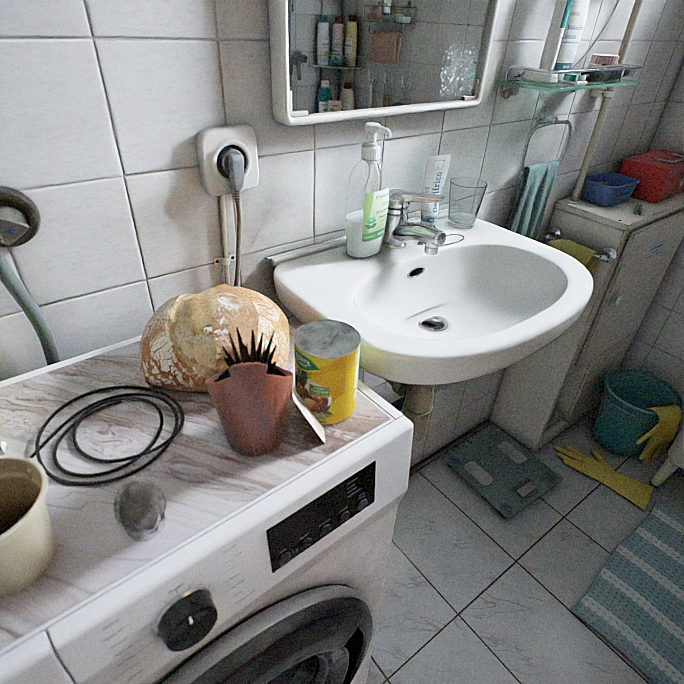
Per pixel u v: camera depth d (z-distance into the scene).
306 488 0.495
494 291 0.944
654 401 1.709
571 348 1.441
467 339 0.659
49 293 0.637
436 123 0.913
